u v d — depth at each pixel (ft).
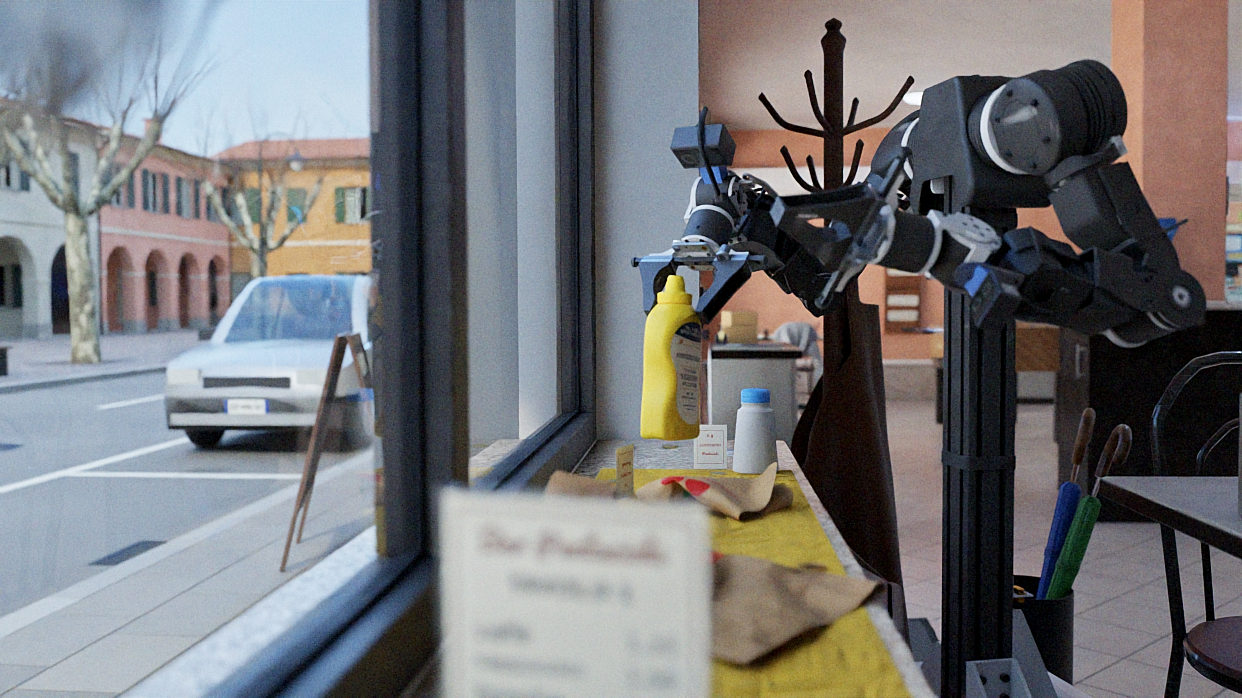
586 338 5.359
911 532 15.976
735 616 2.273
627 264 5.492
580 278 5.350
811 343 31.743
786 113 34.415
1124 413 16.442
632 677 1.196
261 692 1.500
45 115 1.001
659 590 1.182
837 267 3.166
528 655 1.234
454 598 1.261
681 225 5.459
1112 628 11.241
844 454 7.462
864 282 36.749
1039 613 7.062
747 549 3.052
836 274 3.225
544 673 1.229
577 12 5.301
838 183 7.399
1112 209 3.315
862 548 7.440
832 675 2.022
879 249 3.105
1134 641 10.807
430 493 2.352
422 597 2.069
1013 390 3.938
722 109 33.633
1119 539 15.384
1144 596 12.433
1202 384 16.315
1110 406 16.458
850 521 7.463
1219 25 17.421
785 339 31.806
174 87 1.249
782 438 14.579
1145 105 17.580
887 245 3.075
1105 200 3.318
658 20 5.430
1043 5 21.787
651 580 1.184
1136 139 17.819
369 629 1.839
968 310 3.899
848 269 3.208
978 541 3.965
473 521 1.249
